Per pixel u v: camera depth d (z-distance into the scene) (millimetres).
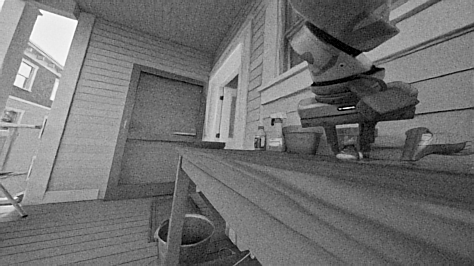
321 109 190
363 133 203
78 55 1522
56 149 1374
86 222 1050
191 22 1652
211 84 2108
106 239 879
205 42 1960
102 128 1549
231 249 849
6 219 1033
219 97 2174
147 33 1852
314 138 424
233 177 111
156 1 1428
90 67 1567
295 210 59
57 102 1413
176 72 1948
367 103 113
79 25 1554
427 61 328
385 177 65
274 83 756
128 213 1210
